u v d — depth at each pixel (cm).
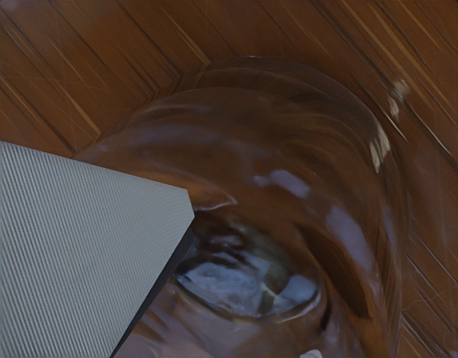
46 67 15.9
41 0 15.7
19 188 5.8
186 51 15.5
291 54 15.3
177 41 15.5
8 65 16.0
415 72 15.0
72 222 6.3
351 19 15.0
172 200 7.9
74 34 15.7
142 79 15.7
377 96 15.2
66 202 6.3
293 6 15.1
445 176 15.3
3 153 5.7
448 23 14.8
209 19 15.4
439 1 14.8
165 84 15.7
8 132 16.3
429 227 15.5
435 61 15.0
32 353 5.6
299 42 15.2
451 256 15.6
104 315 6.5
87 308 6.3
